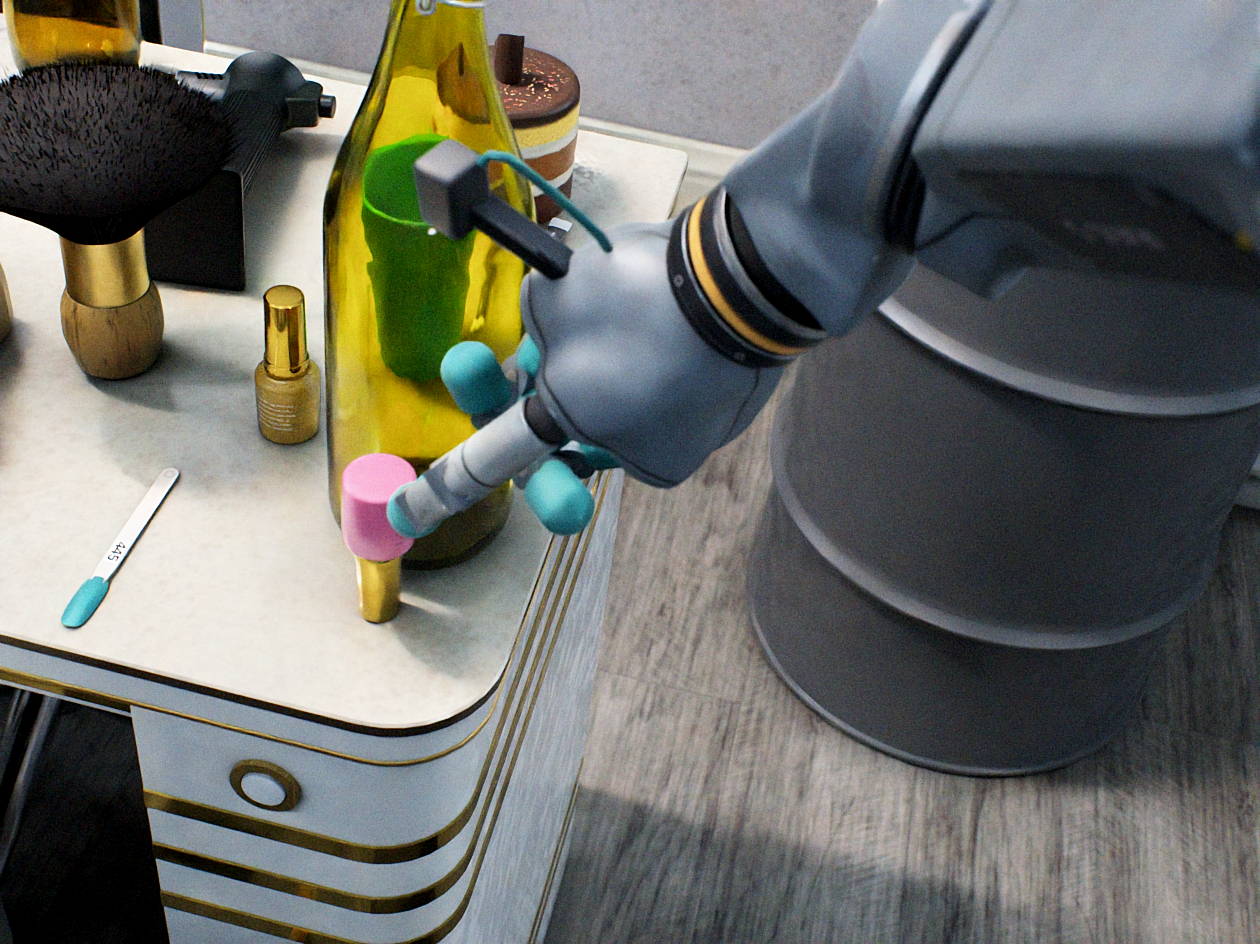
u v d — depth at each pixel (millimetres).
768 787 1599
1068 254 385
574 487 561
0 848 1338
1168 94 257
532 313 515
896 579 1508
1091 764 1664
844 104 413
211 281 844
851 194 428
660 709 1660
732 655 1726
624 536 1846
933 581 1484
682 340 492
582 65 2214
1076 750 1657
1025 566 1437
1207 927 1526
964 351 1320
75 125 679
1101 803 1627
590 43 2189
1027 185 332
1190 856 1588
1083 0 313
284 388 738
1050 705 1573
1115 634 1506
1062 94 298
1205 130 240
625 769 1597
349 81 2300
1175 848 1593
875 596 1520
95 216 665
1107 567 1439
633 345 497
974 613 1488
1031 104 310
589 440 510
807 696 1681
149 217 704
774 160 450
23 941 1386
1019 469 1368
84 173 668
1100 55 291
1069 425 1325
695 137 2248
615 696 1666
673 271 487
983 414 1350
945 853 1561
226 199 812
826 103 434
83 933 1398
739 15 2115
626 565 1811
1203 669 1784
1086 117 283
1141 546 1429
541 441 519
